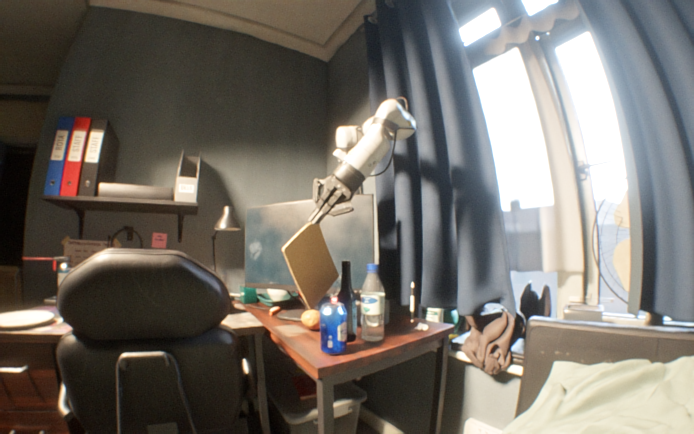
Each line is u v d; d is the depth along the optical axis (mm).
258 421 1220
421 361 980
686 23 195
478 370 757
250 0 1192
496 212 710
